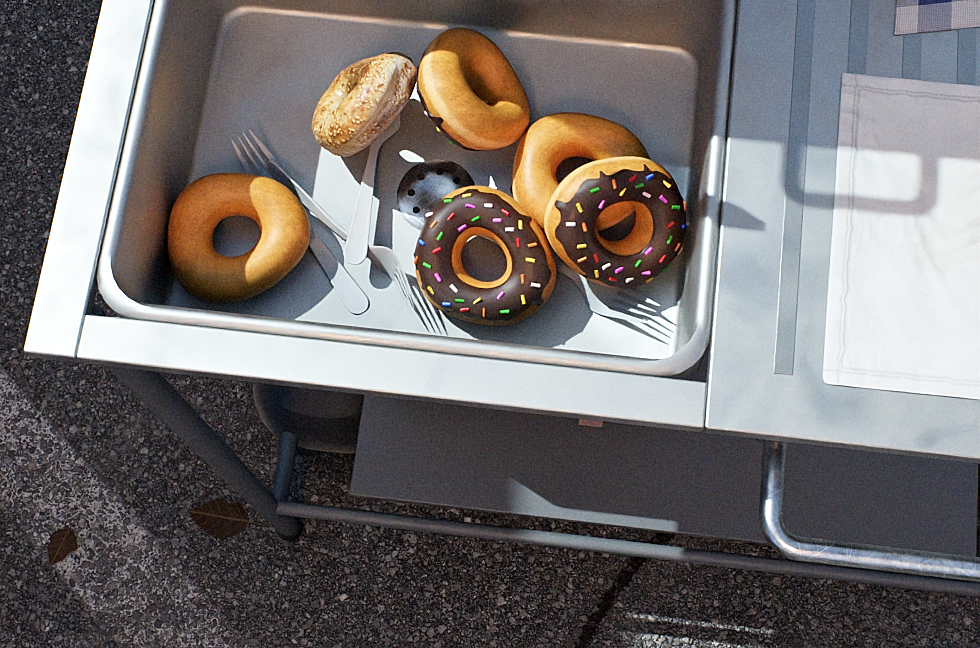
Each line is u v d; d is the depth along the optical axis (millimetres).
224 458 1317
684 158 1076
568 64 1103
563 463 1578
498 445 1586
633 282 1020
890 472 1565
